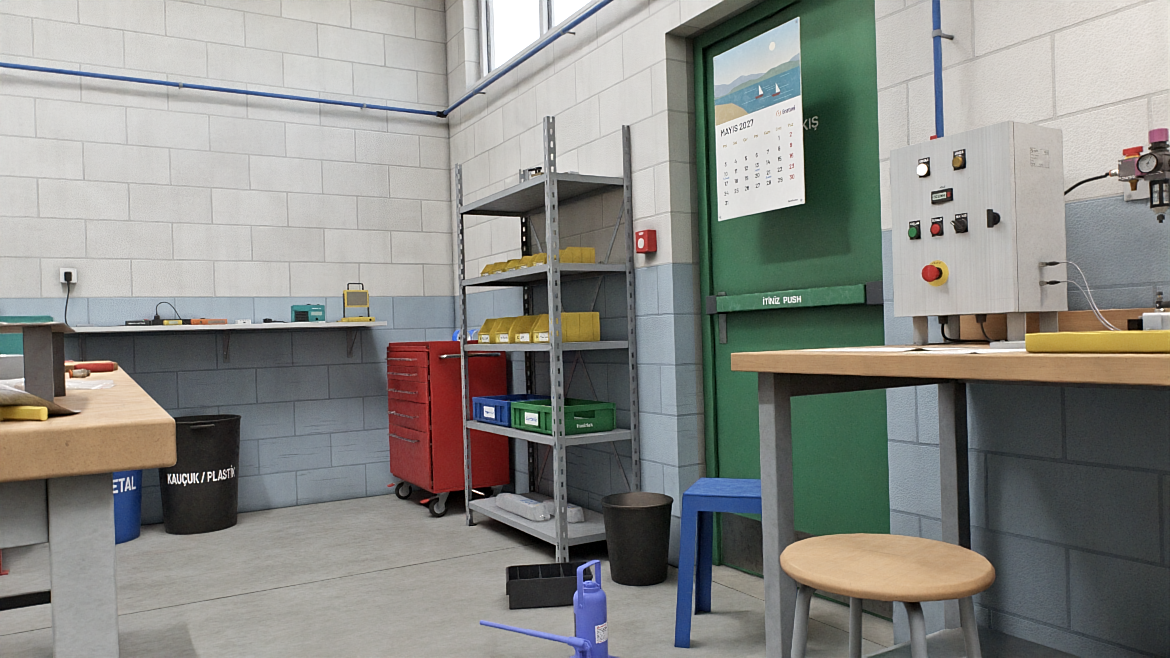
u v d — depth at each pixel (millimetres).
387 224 5006
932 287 1884
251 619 2790
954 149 1826
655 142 3294
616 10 3511
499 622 2686
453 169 5163
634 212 3437
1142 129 1762
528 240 4292
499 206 4059
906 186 1937
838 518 2728
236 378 4569
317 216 4799
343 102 4810
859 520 2652
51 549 574
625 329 3522
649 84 3318
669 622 2637
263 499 4632
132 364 4316
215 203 4526
